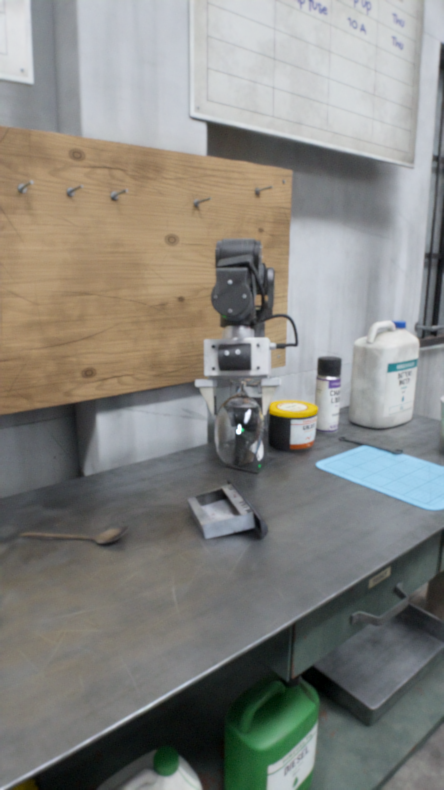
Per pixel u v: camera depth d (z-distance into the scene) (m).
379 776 1.069
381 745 1.144
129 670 0.564
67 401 1.012
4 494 1.117
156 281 1.084
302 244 1.542
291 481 1.069
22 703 0.516
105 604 0.677
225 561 0.779
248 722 0.918
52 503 0.965
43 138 0.879
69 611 0.661
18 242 0.891
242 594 0.700
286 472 1.115
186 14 1.022
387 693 1.289
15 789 0.910
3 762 0.450
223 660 0.580
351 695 1.216
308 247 1.561
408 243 1.895
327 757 1.117
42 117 1.003
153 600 0.686
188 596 0.695
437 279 2.229
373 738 1.163
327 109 1.322
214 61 1.081
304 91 1.259
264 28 1.144
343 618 0.802
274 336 1.341
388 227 1.797
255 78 1.158
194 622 0.643
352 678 1.341
